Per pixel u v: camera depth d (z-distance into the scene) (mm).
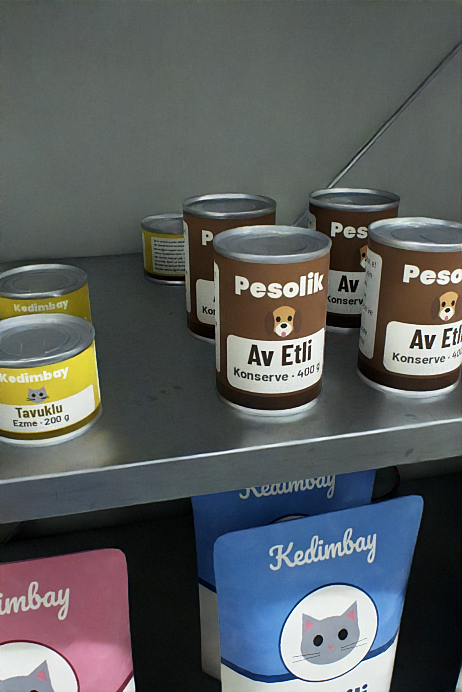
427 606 776
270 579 509
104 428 401
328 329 540
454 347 427
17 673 472
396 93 766
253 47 706
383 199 531
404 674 689
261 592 507
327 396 438
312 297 388
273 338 390
